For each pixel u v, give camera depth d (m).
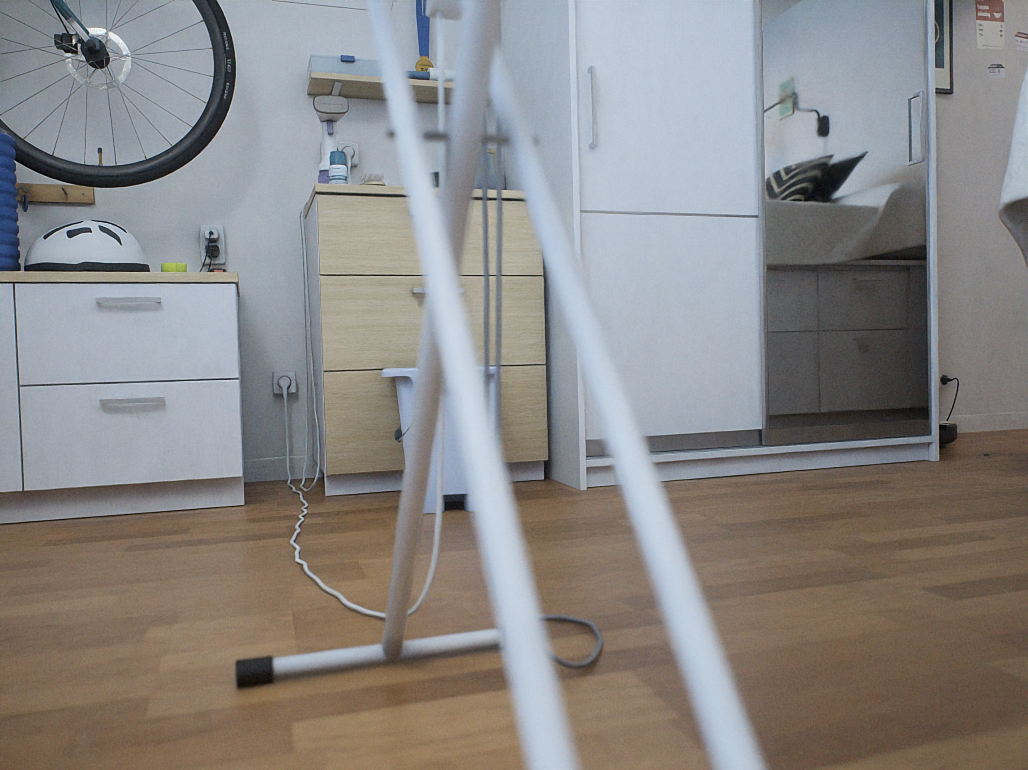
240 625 1.163
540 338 2.369
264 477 2.568
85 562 1.563
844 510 1.862
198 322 2.038
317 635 1.112
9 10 2.336
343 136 2.626
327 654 0.970
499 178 1.002
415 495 0.806
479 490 0.403
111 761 0.773
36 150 2.135
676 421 2.359
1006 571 1.332
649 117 2.311
